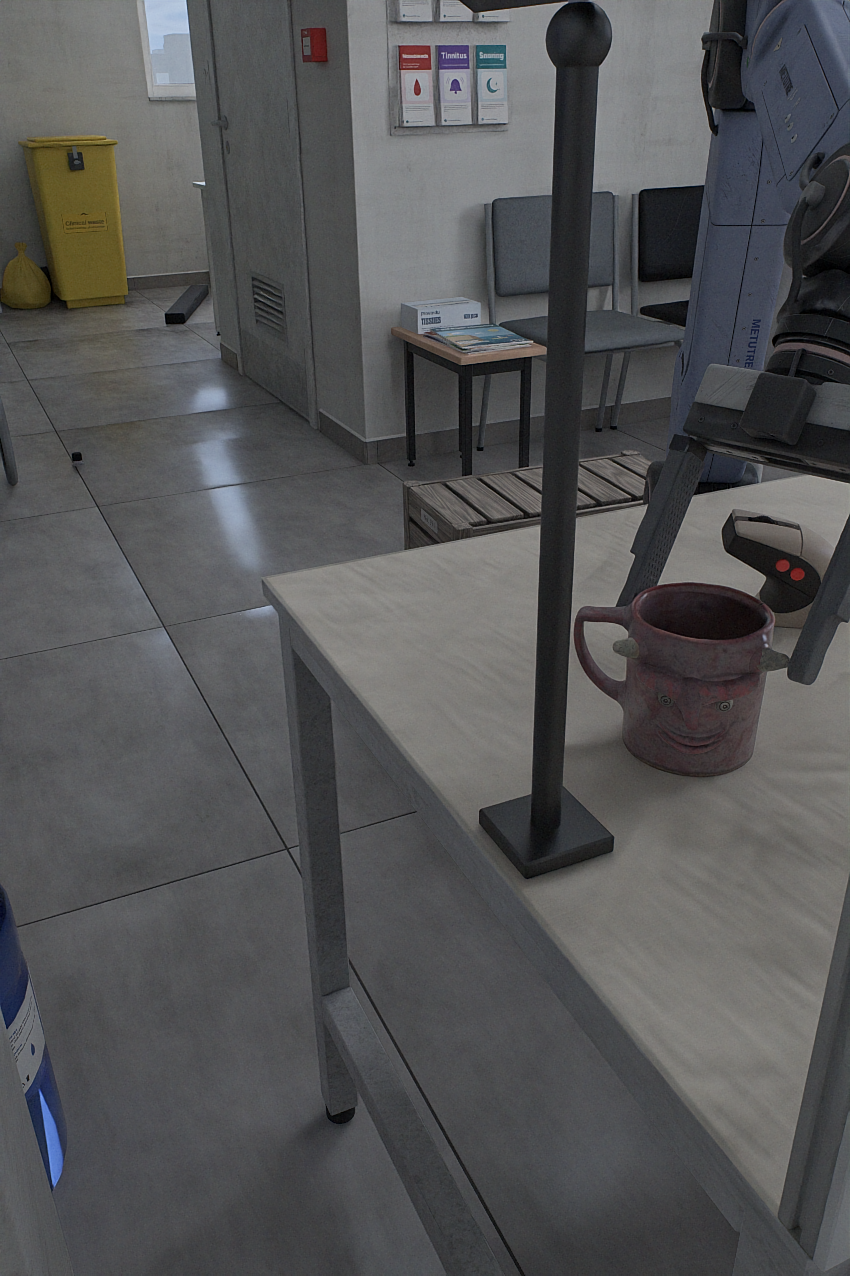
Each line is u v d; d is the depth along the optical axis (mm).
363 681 817
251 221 4217
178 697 2227
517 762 714
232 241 4521
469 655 851
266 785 1936
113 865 1743
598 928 571
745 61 970
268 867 1731
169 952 1563
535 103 3331
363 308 3373
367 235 3282
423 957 1544
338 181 3313
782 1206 418
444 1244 932
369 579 988
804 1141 396
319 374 3858
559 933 569
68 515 3217
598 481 1994
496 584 972
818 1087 382
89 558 2912
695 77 3519
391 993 1483
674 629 736
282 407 4282
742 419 654
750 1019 514
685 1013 518
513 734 745
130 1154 1265
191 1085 1352
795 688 794
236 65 3983
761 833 641
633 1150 1256
